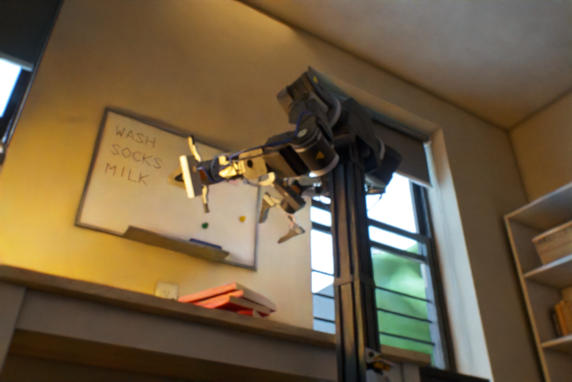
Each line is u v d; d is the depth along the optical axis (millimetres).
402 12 2615
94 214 1623
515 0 2546
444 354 2390
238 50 2364
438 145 2939
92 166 1693
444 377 1532
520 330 2459
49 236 1525
